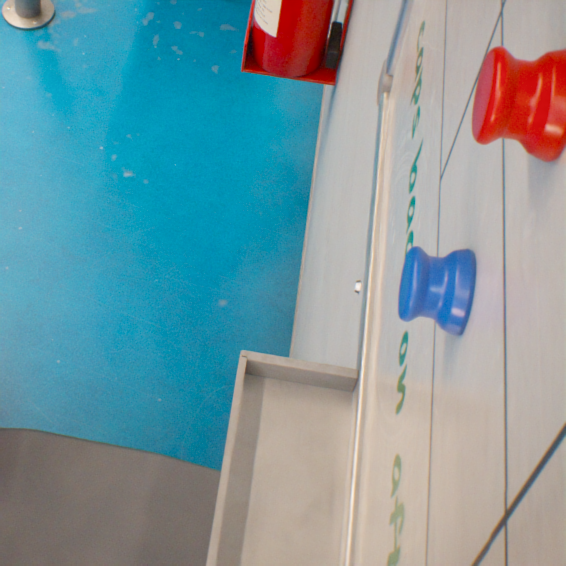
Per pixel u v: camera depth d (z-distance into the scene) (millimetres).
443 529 359
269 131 2067
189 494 1139
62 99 2092
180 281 1854
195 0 2276
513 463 287
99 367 1748
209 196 1967
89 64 2151
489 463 313
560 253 276
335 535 582
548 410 264
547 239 290
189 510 1129
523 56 355
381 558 473
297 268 1881
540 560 251
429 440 408
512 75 287
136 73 2142
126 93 2109
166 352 1770
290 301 1840
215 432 1689
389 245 621
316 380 630
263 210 1953
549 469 256
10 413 1693
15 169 1984
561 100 283
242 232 1922
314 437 616
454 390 377
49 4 2237
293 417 622
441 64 533
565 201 279
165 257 1882
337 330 1022
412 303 375
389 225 636
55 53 2165
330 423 621
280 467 604
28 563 1080
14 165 1989
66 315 1804
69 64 2149
